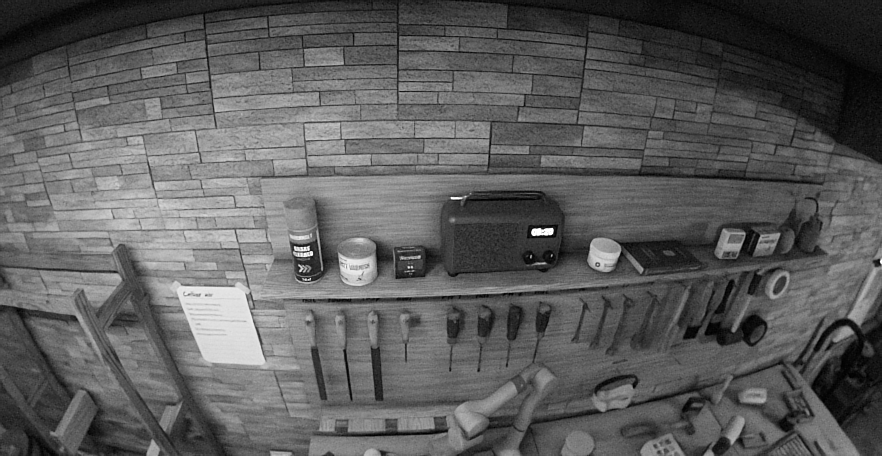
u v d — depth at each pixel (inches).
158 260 36.17
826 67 31.87
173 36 26.80
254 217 35.14
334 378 43.61
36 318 38.43
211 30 27.04
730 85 32.64
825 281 49.93
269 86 29.93
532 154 34.75
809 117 34.81
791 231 36.65
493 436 51.34
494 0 28.42
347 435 51.64
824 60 31.45
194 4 25.97
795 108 34.09
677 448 44.17
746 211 38.30
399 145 33.33
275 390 46.09
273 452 52.38
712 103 33.53
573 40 30.15
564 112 33.05
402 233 35.51
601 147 35.01
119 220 33.69
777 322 52.07
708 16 29.44
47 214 32.26
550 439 50.48
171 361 41.10
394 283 32.98
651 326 44.89
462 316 40.65
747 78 32.35
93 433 48.12
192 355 42.59
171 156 31.45
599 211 36.31
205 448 52.52
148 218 34.03
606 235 37.68
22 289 36.18
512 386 36.28
